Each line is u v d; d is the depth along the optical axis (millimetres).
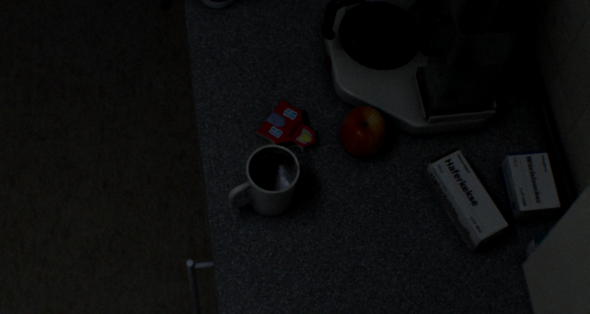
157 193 2351
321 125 1436
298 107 1447
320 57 1491
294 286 1318
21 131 2408
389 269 1337
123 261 2265
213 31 1502
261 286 1316
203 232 2311
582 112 1319
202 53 1482
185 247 2291
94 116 2439
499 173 1417
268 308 1302
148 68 2513
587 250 635
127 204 2333
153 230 2306
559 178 1405
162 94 2479
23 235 2279
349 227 1363
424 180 1404
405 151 1424
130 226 2307
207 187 1379
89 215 2313
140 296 2228
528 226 1380
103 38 2550
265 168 1369
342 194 1386
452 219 1371
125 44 2544
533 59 1483
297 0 1539
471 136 1443
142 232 2302
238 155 1405
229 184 1383
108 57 2523
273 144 1310
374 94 1417
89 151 2392
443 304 1318
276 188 1377
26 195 2327
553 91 1422
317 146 1419
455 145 1434
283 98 1453
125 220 2313
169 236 2301
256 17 1519
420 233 1365
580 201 639
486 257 1354
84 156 2385
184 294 2237
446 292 1326
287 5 1533
